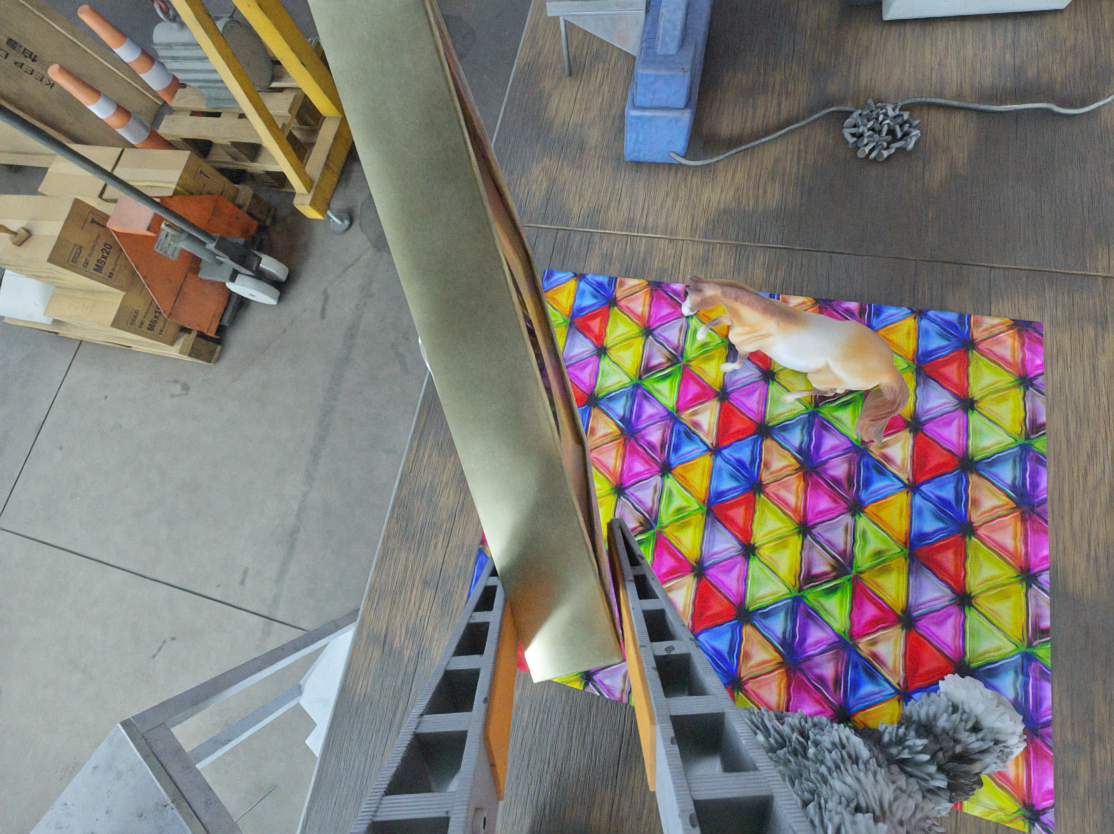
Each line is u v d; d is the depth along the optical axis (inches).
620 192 19.59
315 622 50.94
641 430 16.82
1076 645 13.10
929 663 13.57
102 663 54.24
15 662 56.33
